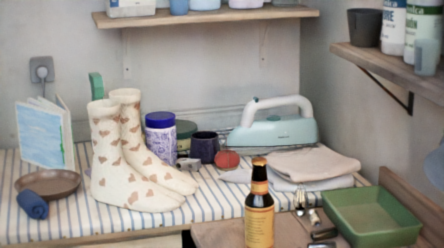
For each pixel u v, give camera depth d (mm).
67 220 1530
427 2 1229
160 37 2058
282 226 1534
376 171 1734
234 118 2201
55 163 1809
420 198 1452
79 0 1960
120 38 2026
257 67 2170
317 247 1394
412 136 1536
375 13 1411
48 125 1785
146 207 1559
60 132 1752
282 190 1655
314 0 2028
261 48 2149
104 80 2052
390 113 1631
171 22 1825
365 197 1621
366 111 1760
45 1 1934
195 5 1931
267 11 1909
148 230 1553
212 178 1765
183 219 1565
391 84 1612
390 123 1636
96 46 2014
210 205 1603
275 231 1510
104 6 1985
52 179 1755
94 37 2004
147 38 2048
